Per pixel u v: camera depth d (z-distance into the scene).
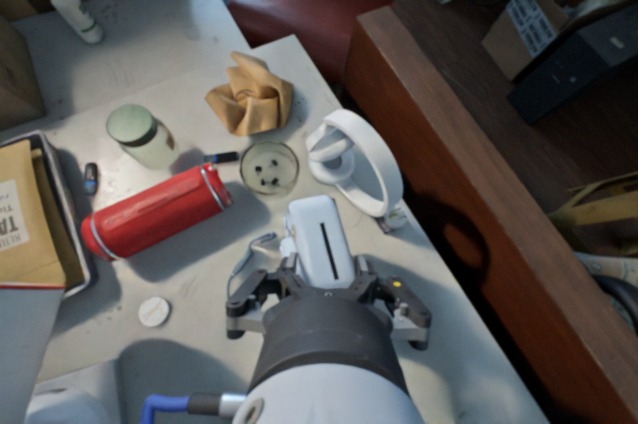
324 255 0.269
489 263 0.502
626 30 1.133
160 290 0.425
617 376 0.380
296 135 0.518
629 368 0.384
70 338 0.399
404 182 0.651
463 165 0.463
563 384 0.462
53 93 0.537
